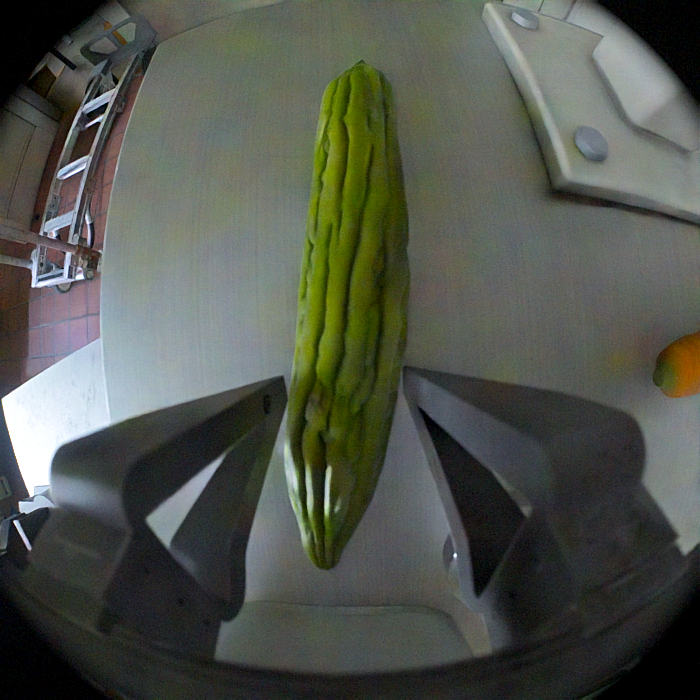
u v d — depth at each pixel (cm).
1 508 129.9
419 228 12.2
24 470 35.1
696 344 8.9
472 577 5.5
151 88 13.1
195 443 5.4
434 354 12.3
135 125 13.2
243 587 6.3
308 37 12.3
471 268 12.1
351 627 12.9
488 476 7.1
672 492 11.3
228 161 12.8
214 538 6.2
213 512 6.8
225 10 82.7
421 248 12.2
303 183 12.5
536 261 11.9
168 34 86.6
